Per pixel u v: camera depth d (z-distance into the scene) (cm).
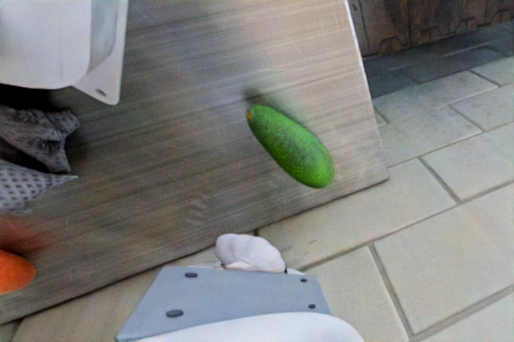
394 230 30.5
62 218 21.0
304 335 6.1
